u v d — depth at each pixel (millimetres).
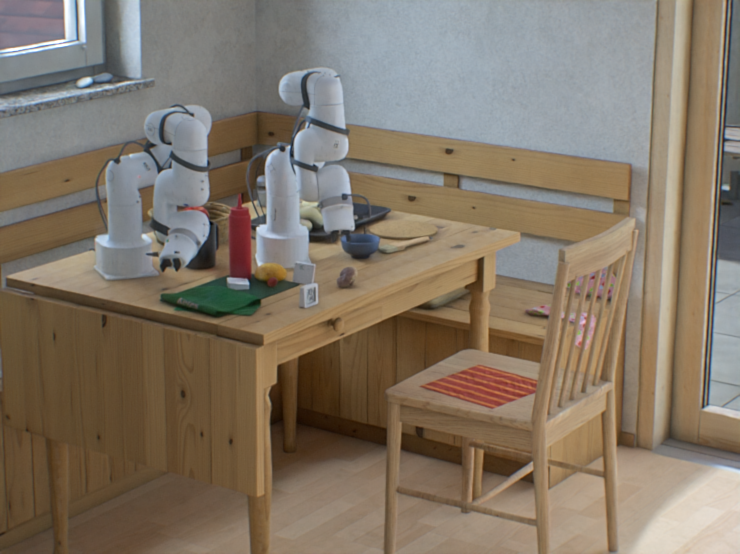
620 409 5418
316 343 4262
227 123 5802
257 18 5886
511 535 4817
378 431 5435
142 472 5116
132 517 4911
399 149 5640
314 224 4836
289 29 5823
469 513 4954
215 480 4126
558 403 4424
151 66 5515
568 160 5312
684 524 4895
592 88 5257
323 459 5325
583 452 5258
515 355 5058
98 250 4440
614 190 5248
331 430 5536
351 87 5736
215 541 4765
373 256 4614
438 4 5489
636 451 5406
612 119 5243
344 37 5709
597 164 5261
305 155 4338
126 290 4305
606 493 4689
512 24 5360
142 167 4386
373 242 4566
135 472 5091
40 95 5201
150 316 4168
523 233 5495
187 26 5623
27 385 4409
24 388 4418
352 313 4367
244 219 4340
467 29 5451
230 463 4089
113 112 5409
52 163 5180
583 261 4256
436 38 5519
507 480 4632
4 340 4421
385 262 4560
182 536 4794
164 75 5571
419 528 4856
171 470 4198
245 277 4378
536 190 5437
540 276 5495
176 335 4097
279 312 4145
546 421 4332
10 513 4651
